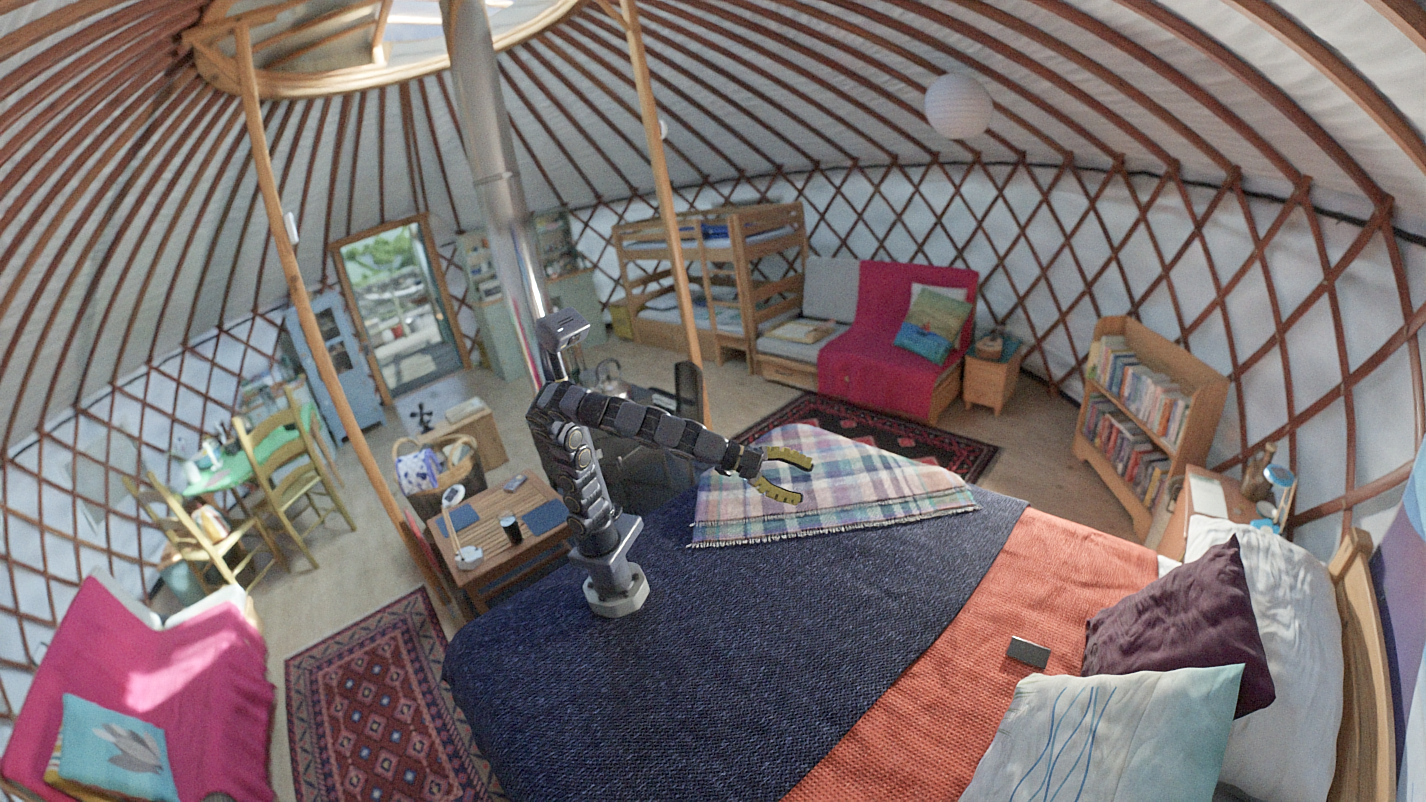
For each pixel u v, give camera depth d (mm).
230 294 3038
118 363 2056
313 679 1646
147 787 618
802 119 3315
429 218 4809
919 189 3449
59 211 821
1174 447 1353
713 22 2204
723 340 4047
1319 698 266
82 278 1257
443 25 1392
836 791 674
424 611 2036
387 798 1165
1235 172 948
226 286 2888
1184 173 1294
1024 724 569
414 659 1769
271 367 3772
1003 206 2807
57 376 1376
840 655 926
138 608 1355
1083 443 2090
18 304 806
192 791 746
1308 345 735
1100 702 483
